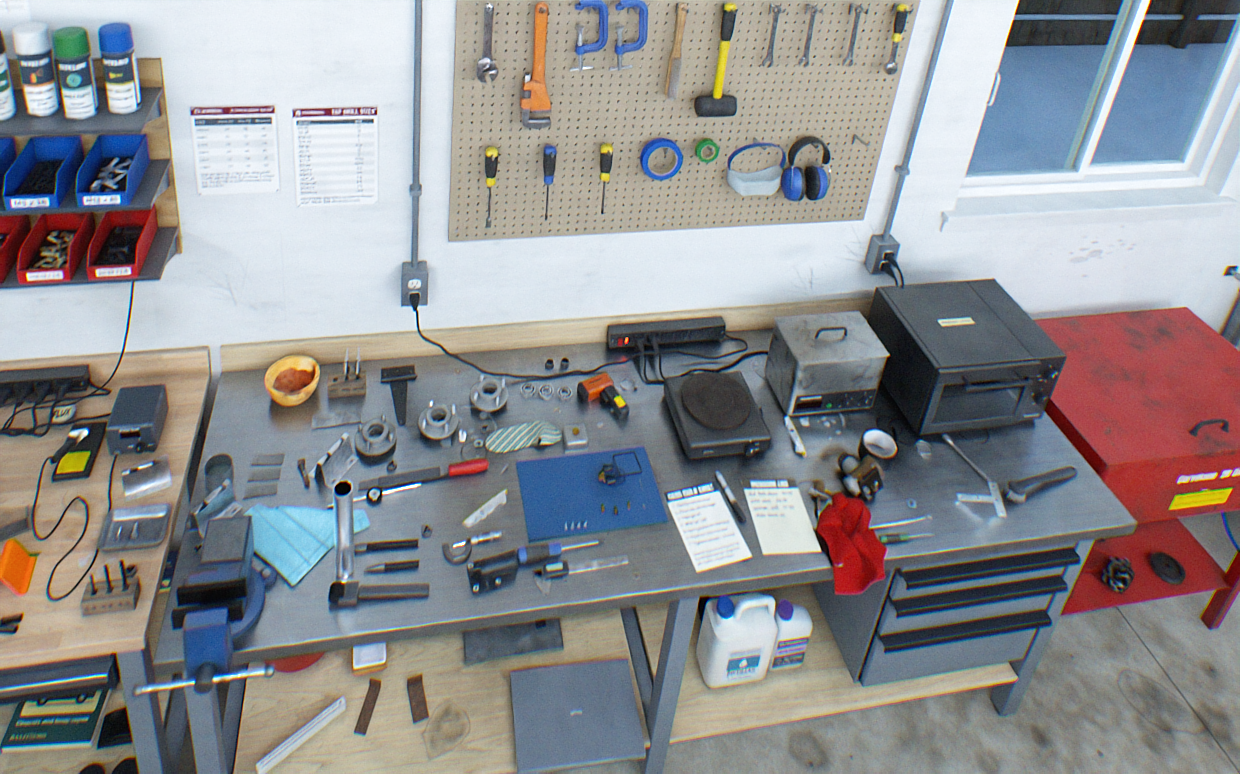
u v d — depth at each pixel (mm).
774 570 1952
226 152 2101
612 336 2501
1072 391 2534
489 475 2114
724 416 2244
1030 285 2848
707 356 2537
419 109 2128
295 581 1831
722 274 2572
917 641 2220
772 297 2648
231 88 2043
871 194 2558
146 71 1972
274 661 2275
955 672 2436
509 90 2160
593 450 2205
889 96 2395
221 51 2002
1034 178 2758
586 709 2254
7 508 1937
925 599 2181
